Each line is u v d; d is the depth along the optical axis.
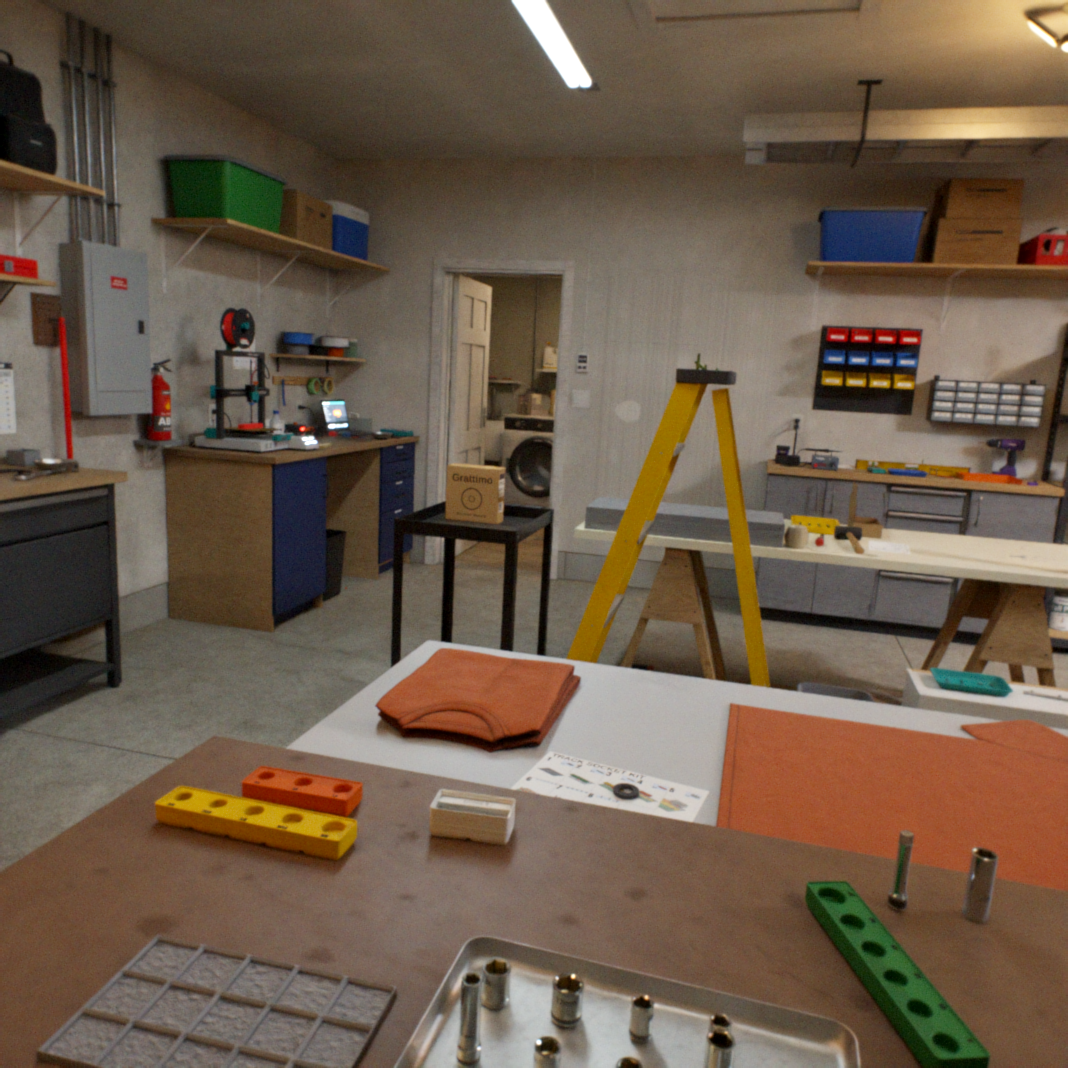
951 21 3.094
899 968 0.690
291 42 3.645
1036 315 4.795
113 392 3.779
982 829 1.152
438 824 0.880
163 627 4.330
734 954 0.728
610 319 5.410
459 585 5.479
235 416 4.881
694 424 5.382
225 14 3.386
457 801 0.906
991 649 3.100
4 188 3.303
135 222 3.983
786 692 1.635
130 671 3.716
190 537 4.372
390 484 5.518
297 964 0.688
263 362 4.562
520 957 0.693
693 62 3.620
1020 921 0.797
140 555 4.236
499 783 1.214
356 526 5.485
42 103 3.211
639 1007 0.631
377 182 5.660
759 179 5.050
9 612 2.976
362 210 5.384
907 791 1.249
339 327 5.901
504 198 5.459
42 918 0.727
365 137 5.113
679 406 2.644
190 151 4.300
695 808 1.173
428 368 5.781
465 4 3.167
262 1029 0.617
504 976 0.642
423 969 0.689
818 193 4.980
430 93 4.220
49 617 3.148
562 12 3.190
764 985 0.693
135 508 4.169
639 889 0.812
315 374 5.696
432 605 4.988
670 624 4.866
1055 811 1.214
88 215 3.667
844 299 5.037
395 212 5.661
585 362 5.473
